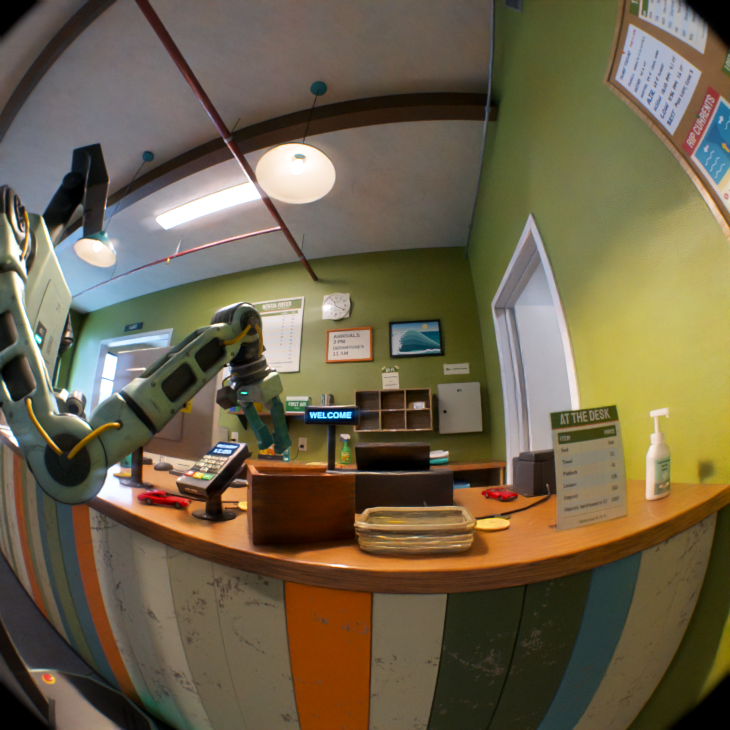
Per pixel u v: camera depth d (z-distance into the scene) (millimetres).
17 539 513
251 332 421
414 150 1856
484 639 285
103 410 233
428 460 706
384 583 321
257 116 1510
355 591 348
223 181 2068
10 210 138
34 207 1537
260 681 303
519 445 1856
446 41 963
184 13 591
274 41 965
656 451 376
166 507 512
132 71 845
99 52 553
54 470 165
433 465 2089
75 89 712
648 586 230
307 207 2487
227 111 1420
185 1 506
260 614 353
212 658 329
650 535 247
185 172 1683
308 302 3141
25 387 166
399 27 906
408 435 2571
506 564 299
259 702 282
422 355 2732
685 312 391
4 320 150
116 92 941
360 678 292
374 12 812
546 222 1092
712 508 209
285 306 3174
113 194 1852
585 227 789
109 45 549
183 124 1430
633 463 588
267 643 333
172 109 1275
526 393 1930
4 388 139
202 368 360
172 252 2939
